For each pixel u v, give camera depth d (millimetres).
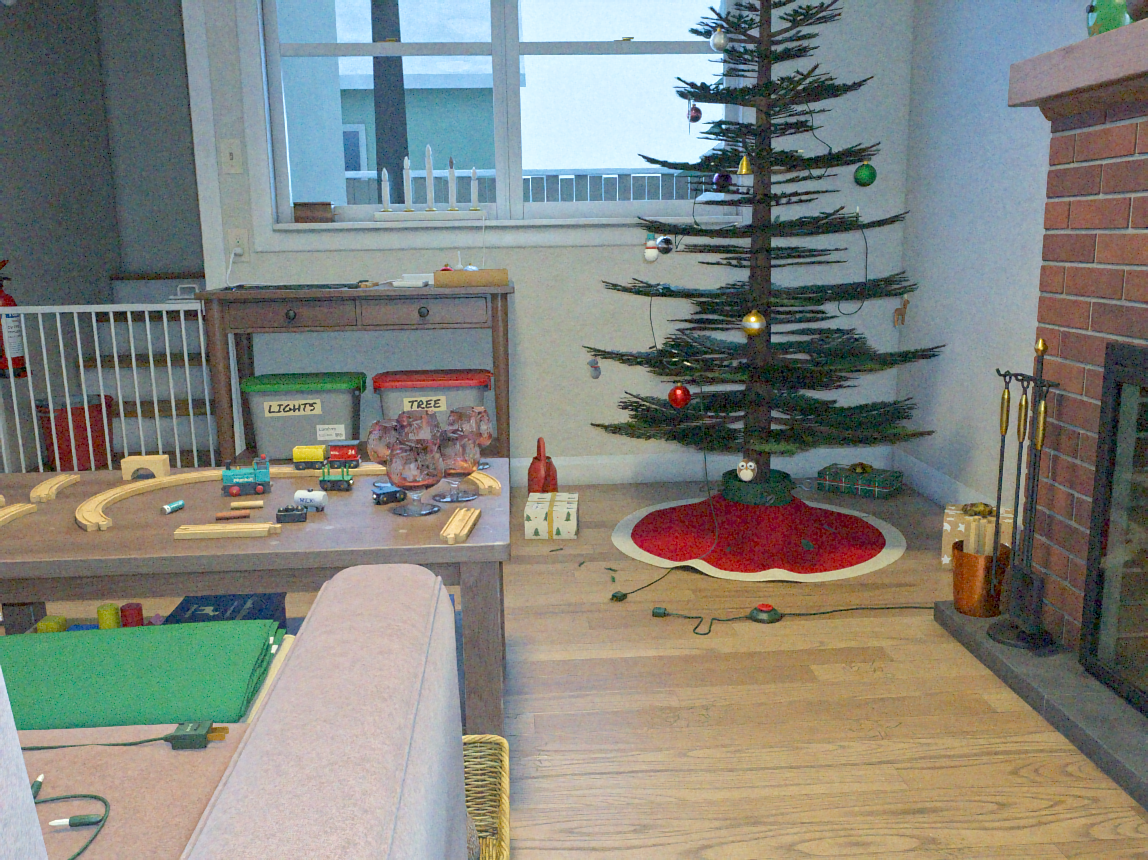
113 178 5150
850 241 3656
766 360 2953
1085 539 2029
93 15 4964
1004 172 2908
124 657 1306
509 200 3618
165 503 1794
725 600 2556
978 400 3112
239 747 670
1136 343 1848
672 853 1518
